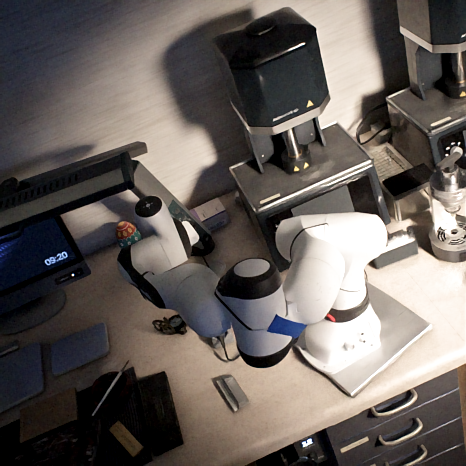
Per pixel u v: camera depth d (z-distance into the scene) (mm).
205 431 1550
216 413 1579
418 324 1577
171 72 1947
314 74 1598
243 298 1116
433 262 1737
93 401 1643
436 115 1864
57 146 1975
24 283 1960
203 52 1941
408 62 1928
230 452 1487
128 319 1927
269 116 1622
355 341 1549
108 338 1892
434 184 1600
